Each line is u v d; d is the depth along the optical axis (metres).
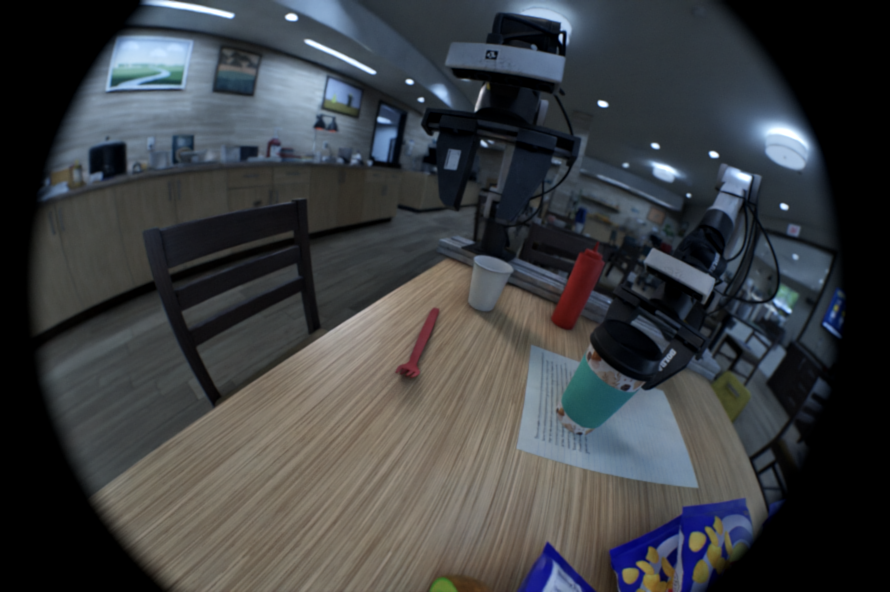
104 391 0.458
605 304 0.539
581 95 2.597
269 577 0.072
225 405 0.184
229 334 1.133
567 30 1.207
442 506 0.160
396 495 0.162
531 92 0.172
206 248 0.381
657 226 6.442
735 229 0.275
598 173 6.184
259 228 0.499
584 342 0.438
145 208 0.925
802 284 2.943
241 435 0.165
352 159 2.906
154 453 0.103
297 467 0.161
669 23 0.633
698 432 0.230
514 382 0.315
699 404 0.291
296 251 0.629
